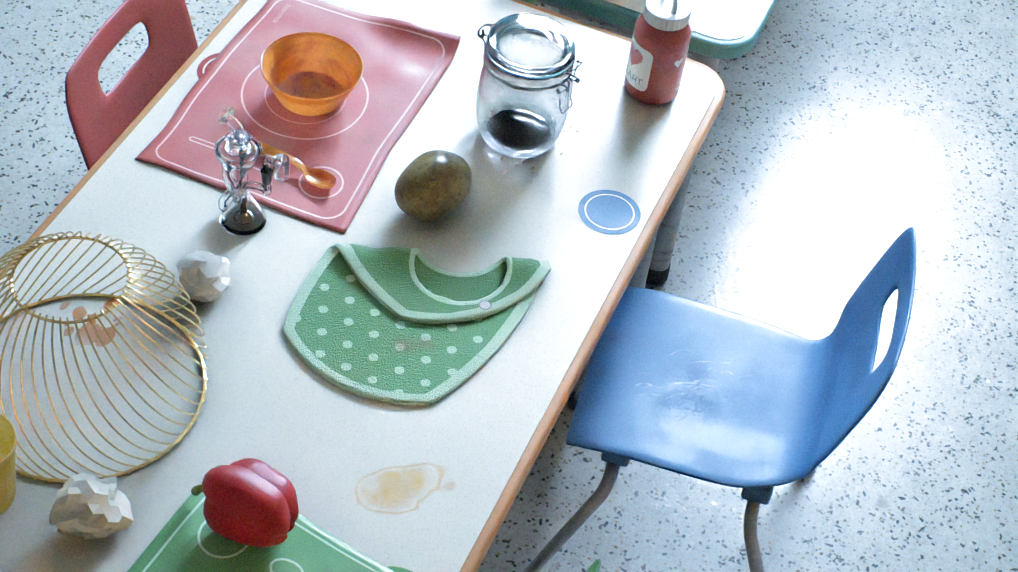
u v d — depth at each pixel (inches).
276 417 71.57
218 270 74.56
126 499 67.08
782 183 113.34
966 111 120.15
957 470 99.17
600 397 85.30
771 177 113.60
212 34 86.86
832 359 86.29
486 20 89.83
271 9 88.44
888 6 127.01
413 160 79.19
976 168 116.37
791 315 105.70
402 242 78.84
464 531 68.88
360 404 72.49
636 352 87.43
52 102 110.89
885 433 100.39
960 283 109.08
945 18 126.81
